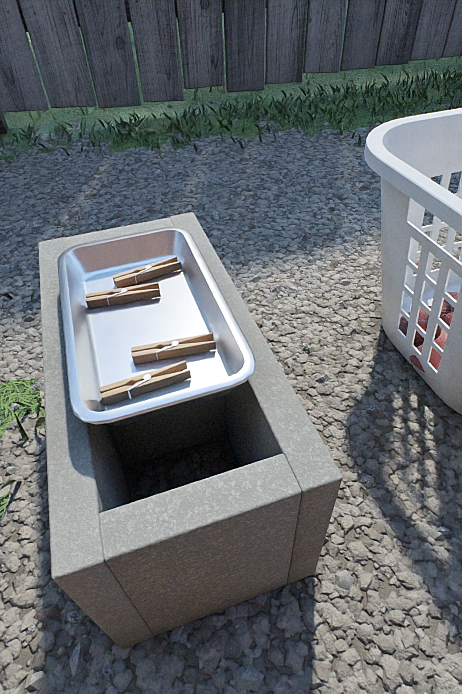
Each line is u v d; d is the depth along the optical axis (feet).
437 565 1.443
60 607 1.397
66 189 3.524
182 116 4.470
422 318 2.142
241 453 1.594
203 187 3.486
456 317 1.576
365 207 3.156
